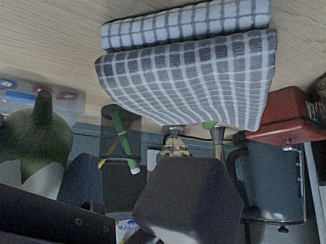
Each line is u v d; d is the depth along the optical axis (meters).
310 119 0.359
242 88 0.194
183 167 0.072
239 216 0.074
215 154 0.559
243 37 0.168
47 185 0.175
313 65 0.301
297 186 0.550
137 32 0.202
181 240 0.062
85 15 0.217
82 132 0.557
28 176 0.160
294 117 0.342
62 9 0.210
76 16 0.218
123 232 0.536
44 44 0.260
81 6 0.207
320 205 0.700
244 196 0.792
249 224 0.777
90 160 0.178
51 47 0.265
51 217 0.118
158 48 0.190
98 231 0.133
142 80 0.198
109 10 0.211
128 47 0.213
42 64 0.301
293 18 0.220
